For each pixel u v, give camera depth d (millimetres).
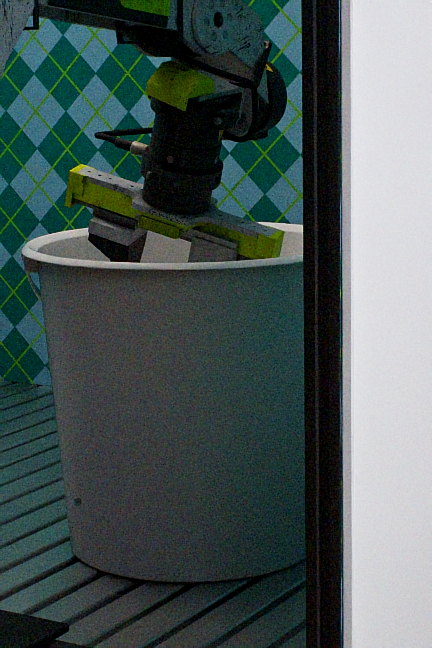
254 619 1192
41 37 1899
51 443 1698
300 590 1257
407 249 769
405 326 775
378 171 733
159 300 1195
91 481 1267
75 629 1162
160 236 1435
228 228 1256
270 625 1163
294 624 1165
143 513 1245
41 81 1910
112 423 1237
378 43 722
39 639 1048
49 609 1204
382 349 752
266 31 1744
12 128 1944
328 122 710
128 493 1246
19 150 1944
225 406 1219
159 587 1248
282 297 1217
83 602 1218
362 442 740
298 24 1722
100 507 1267
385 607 780
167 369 1208
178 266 1176
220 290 1194
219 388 1214
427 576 825
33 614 1194
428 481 817
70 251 1381
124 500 1250
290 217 1767
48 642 1056
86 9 1091
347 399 729
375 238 736
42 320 1970
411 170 766
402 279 767
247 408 1225
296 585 1250
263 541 1261
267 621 1171
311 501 748
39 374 1986
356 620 750
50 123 1914
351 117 705
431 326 804
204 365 1207
